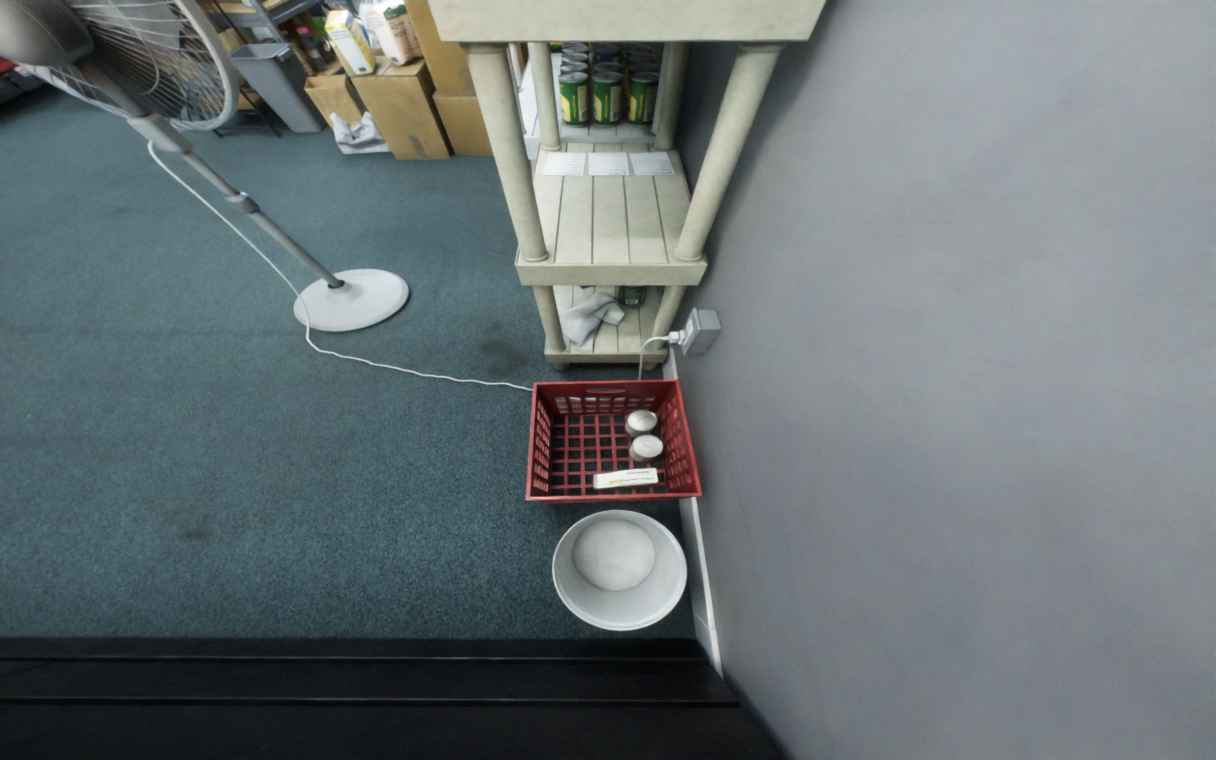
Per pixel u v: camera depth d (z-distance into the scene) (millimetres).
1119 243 146
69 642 696
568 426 988
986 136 196
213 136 2032
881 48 269
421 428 999
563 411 990
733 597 559
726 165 455
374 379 1092
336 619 752
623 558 811
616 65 892
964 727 208
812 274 355
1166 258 134
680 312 917
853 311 298
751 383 495
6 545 835
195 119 2162
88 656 631
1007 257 186
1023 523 179
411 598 772
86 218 1581
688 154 838
